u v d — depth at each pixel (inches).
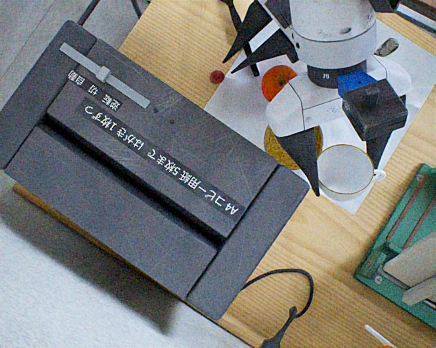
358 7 18.12
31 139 22.51
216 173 22.41
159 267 22.16
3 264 19.01
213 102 34.70
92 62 22.68
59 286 20.59
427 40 35.00
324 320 33.83
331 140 34.54
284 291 33.95
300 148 22.62
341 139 34.54
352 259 34.08
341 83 19.97
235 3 35.16
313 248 34.13
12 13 69.33
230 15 35.11
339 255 34.10
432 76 34.79
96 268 26.86
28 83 22.66
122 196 22.35
